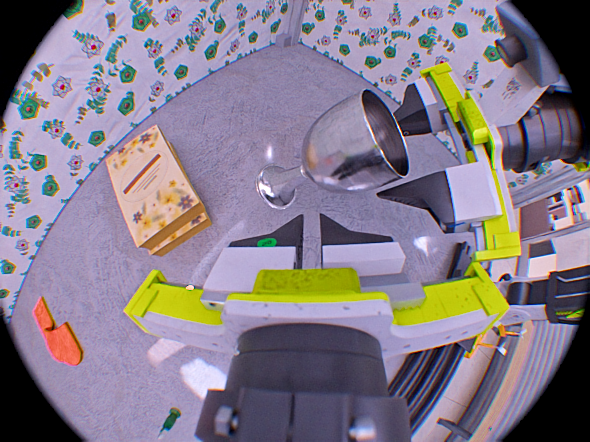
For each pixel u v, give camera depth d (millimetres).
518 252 69
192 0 209
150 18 182
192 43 298
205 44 326
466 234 409
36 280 200
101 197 289
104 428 143
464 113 93
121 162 237
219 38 339
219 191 335
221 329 66
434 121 138
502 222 81
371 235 99
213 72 416
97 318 227
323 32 442
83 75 159
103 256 262
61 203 249
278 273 63
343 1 325
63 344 180
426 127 148
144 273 273
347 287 55
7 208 119
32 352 138
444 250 381
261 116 395
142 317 71
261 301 56
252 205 338
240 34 373
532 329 876
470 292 64
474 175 93
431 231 388
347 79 489
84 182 287
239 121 383
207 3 236
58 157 200
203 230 312
